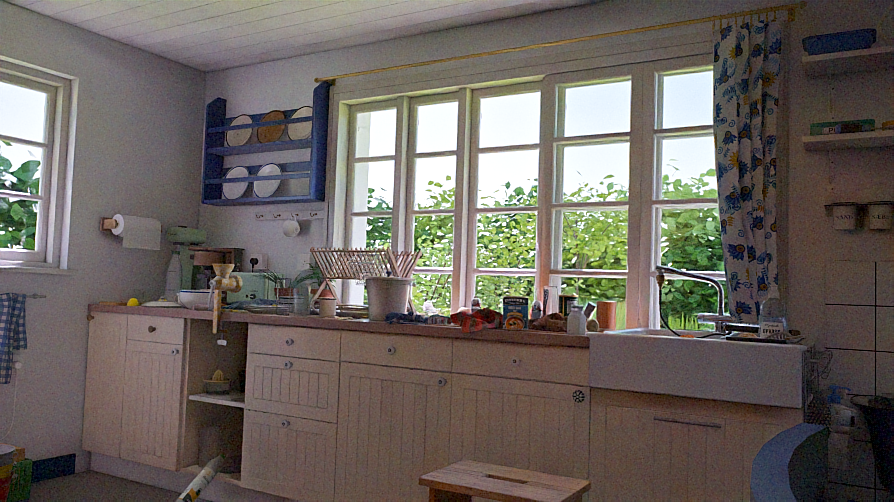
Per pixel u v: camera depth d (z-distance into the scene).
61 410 3.448
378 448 2.636
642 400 2.158
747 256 2.525
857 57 2.349
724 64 2.633
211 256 3.719
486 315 2.551
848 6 2.523
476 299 2.737
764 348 1.965
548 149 3.026
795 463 0.547
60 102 3.514
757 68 2.570
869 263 2.434
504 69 3.146
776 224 2.550
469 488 1.687
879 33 2.381
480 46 3.271
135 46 3.774
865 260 2.447
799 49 2.594
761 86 2.552
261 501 2.981
